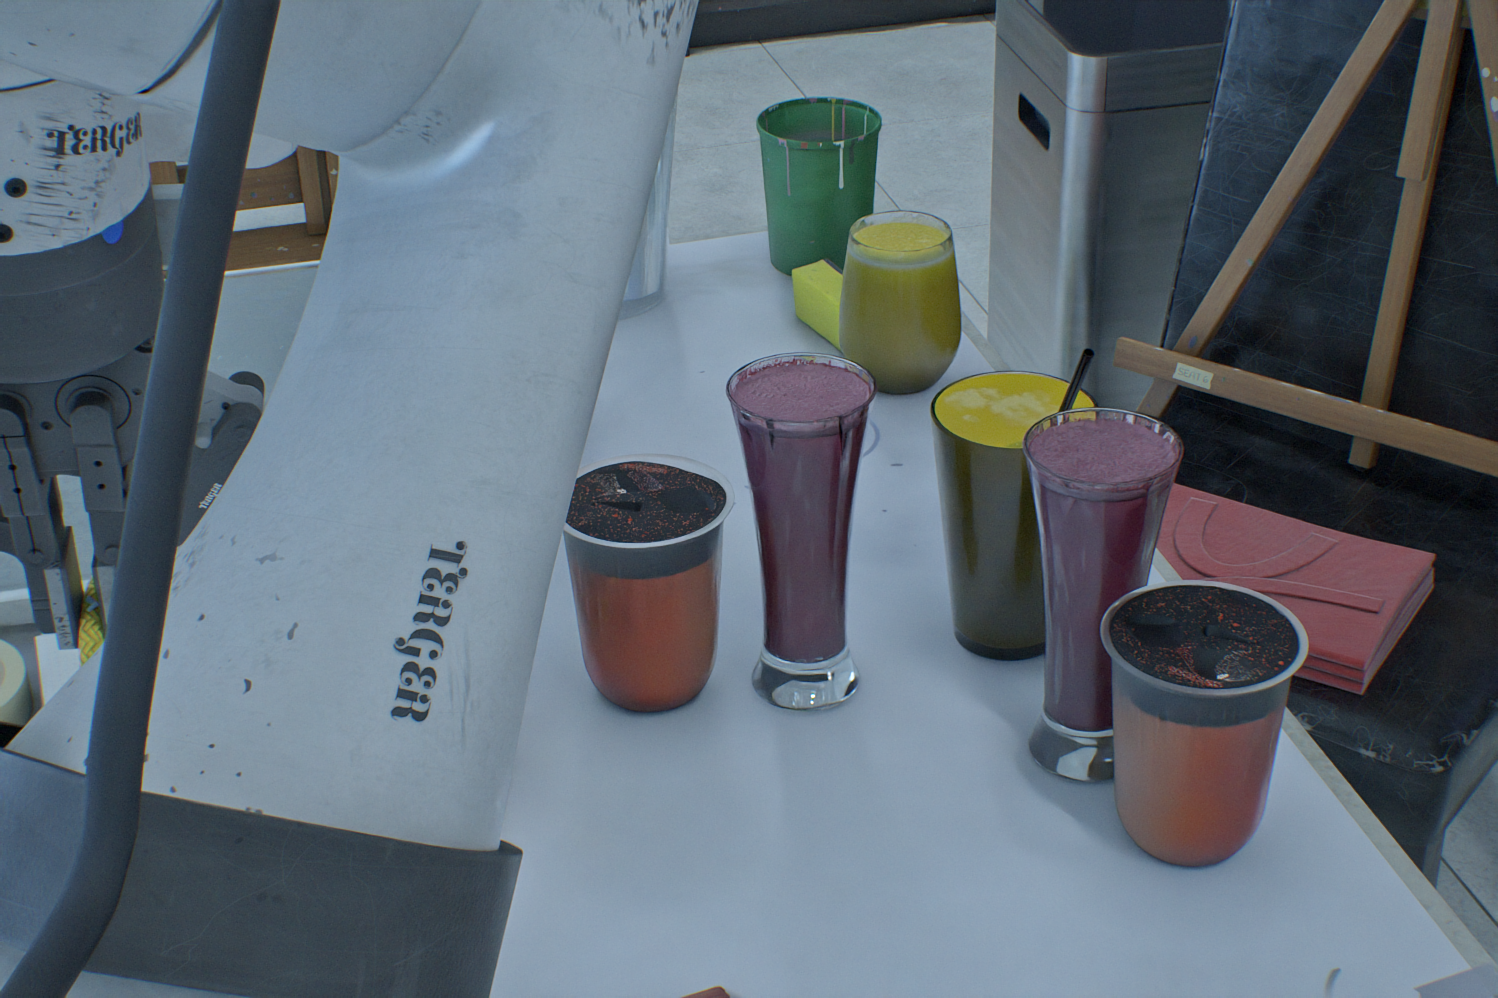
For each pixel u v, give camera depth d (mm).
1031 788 1176
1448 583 1806
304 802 287
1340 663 1679
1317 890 1103
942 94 4085
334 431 312
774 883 1117
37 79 622
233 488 323
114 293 672
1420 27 1863
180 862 272
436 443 303
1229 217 2004
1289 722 1220
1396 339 1909
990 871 1121
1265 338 2009
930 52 4272
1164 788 1084
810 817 1160
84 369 678
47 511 736
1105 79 2098
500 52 304
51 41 293
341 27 296
